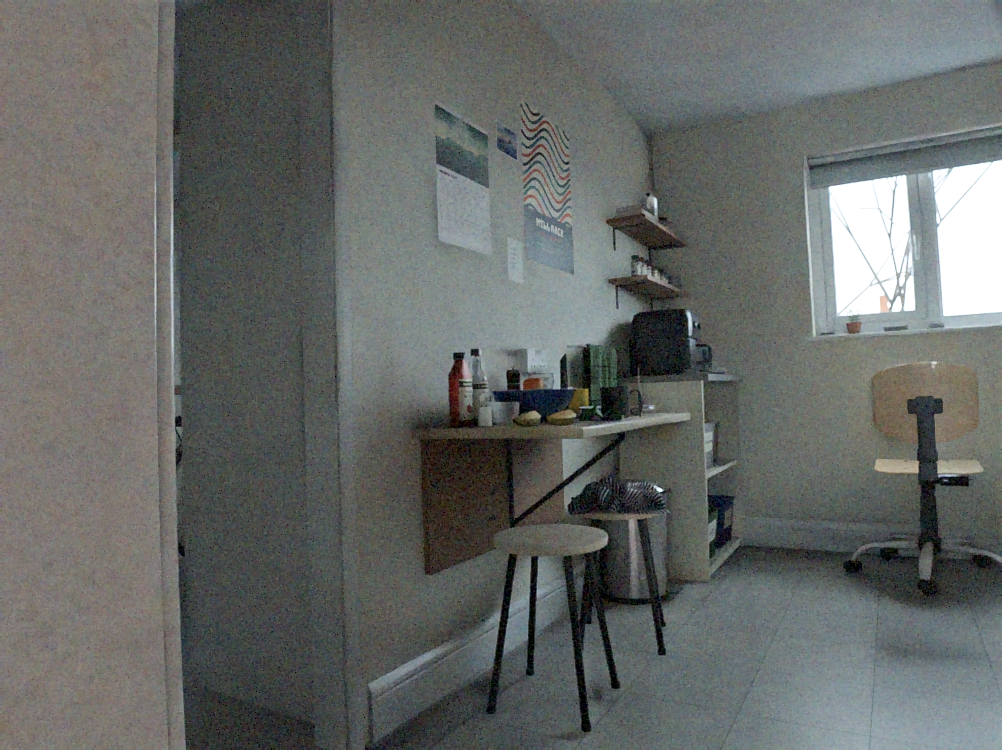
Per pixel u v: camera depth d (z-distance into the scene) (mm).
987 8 2523
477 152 2158
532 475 2337
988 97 2990
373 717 1591
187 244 1987
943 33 2717
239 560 1844
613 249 3197
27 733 175
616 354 3161
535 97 2551
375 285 1702
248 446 1830
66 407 190
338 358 1564
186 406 1975
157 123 224
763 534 3462
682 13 2564
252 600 1815
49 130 189
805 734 1544
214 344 1912
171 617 220
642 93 3267
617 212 3150
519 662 2063
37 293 185
